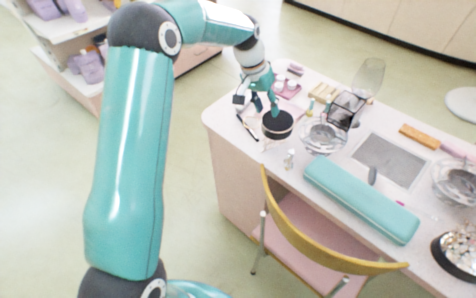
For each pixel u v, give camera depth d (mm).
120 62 355
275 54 2560
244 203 1245
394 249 726
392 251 723
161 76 370
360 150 927
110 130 355
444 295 671
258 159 901
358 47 2628
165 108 381
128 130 354
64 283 1373
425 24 2384
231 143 947
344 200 762
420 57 2525
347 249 1013
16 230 1539
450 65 2445
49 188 1690
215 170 1254
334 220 793
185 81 2317
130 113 354
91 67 1773
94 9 1756
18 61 2449
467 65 2404
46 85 2271
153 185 375
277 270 1402
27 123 2014
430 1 2288
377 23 2616
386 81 2320
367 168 882
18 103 2138
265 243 1027
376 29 2651
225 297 561
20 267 1428
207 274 1390
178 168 1779
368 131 978
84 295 365
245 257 1440
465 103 2101
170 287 474
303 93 1101
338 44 2659
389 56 2538
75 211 1597
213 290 569
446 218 781
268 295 1333
